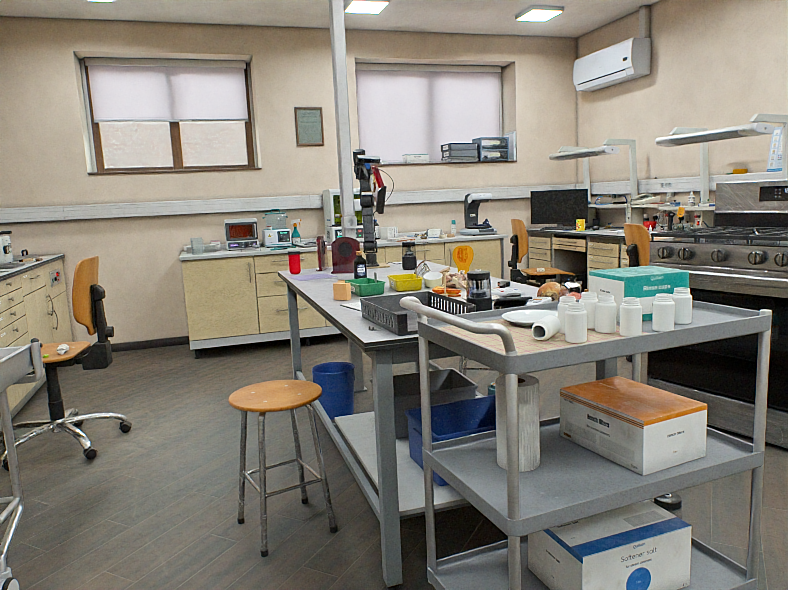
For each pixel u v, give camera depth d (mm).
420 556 2052
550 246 5835
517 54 5980
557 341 1396
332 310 2211
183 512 2422
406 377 2743
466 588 1637
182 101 5352
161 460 2932
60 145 4912
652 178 5313
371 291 2496
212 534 2249
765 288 2703
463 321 1245
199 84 5375
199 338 4822
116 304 5198
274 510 2405
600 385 1733
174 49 5065
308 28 5361
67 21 4810
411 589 1882
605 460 1572
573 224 6427
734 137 4041
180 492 2593
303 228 5585
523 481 1478
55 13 4672
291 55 5349
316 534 2217
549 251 5850
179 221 5259
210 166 5549
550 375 4002
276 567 2027
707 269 2922
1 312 3461
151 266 5240
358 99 5809
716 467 1474
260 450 2076
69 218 4949
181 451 3029
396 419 2459
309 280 3087
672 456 1515
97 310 3075
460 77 6082
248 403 2098
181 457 2956
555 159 5945
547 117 6169
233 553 2120
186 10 4742
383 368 1762
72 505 2521
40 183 4906
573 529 1587
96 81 5133
